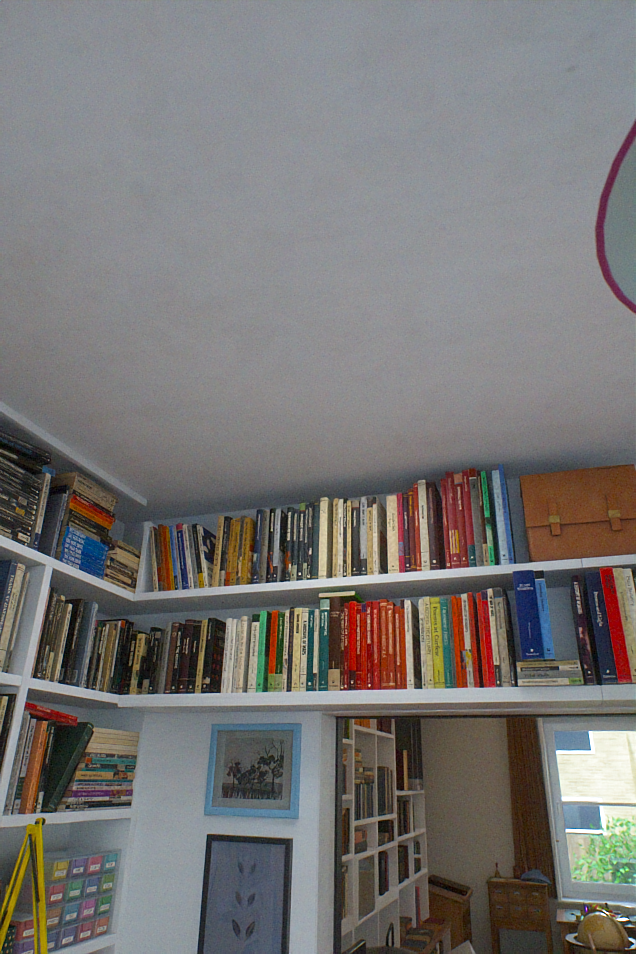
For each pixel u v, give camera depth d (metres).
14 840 1.754
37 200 1.047
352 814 3.851
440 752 6.994
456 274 1.183
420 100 0.879
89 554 1.891
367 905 3.865
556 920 5.535
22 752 1.564
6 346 1.412
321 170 0.985
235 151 0.958
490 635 1.639
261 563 1.946
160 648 1.950
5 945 1.454
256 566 1.954
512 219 1.063
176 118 0.910
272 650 1.824
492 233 1.092
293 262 1.164
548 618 1.558
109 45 0.819
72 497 1.845
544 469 1.916
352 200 1.035
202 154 0.963
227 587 1.949
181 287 1.230
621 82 0.849
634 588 1.540
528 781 6.481
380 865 4.327
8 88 0.874
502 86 0.858
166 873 1.833
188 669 1.892
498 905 5.807
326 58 0.829
